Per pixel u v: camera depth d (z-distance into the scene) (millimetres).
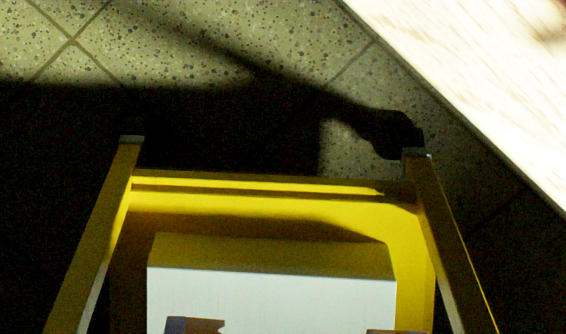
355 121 1509
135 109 1547
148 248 1354
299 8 1483
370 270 1241
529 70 583
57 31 1536
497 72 585
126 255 1360
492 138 594
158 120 1546
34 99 1564
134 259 1360
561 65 580
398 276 1319
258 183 1332
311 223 1318
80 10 1525
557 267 1518
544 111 587
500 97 588
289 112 1518
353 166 1524
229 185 1337
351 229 1313
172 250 1293
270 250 1292
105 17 1522
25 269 1627
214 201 1329
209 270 1242
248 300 1242
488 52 583
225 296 1245
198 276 1244
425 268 1312
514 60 583
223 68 1517
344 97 1503
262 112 1523
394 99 1494
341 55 1490
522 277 1528
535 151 592
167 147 1554
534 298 1532
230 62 1513
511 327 1546
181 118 1541
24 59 1552
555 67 581
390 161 1515
